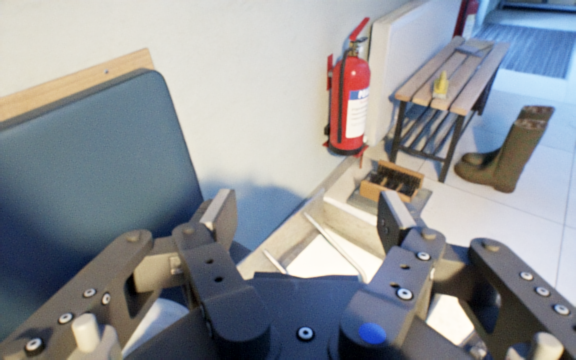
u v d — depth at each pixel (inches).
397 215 5.14
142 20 25.19
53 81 21.47
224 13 31.21
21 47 19.89
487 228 57.11
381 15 59.40
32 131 20.23
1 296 21.51
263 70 38.68
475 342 14.47
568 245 53.50
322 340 2.93
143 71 25.17
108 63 23.84
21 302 22.60
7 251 21.03
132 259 4.10
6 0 18.63
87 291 3.49
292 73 43.58
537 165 69.60
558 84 98.41
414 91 59.92
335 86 48.99
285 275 3.86
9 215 20.53
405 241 4.36
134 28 24.92
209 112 34.18
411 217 5.07
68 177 22.66
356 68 46.42
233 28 32.75
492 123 83.37
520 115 61.05
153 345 2.90
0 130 19.07
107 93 23.19
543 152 72.98
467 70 65.95
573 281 48.54
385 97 63.74
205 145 35.39
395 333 2.57
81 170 23.21
